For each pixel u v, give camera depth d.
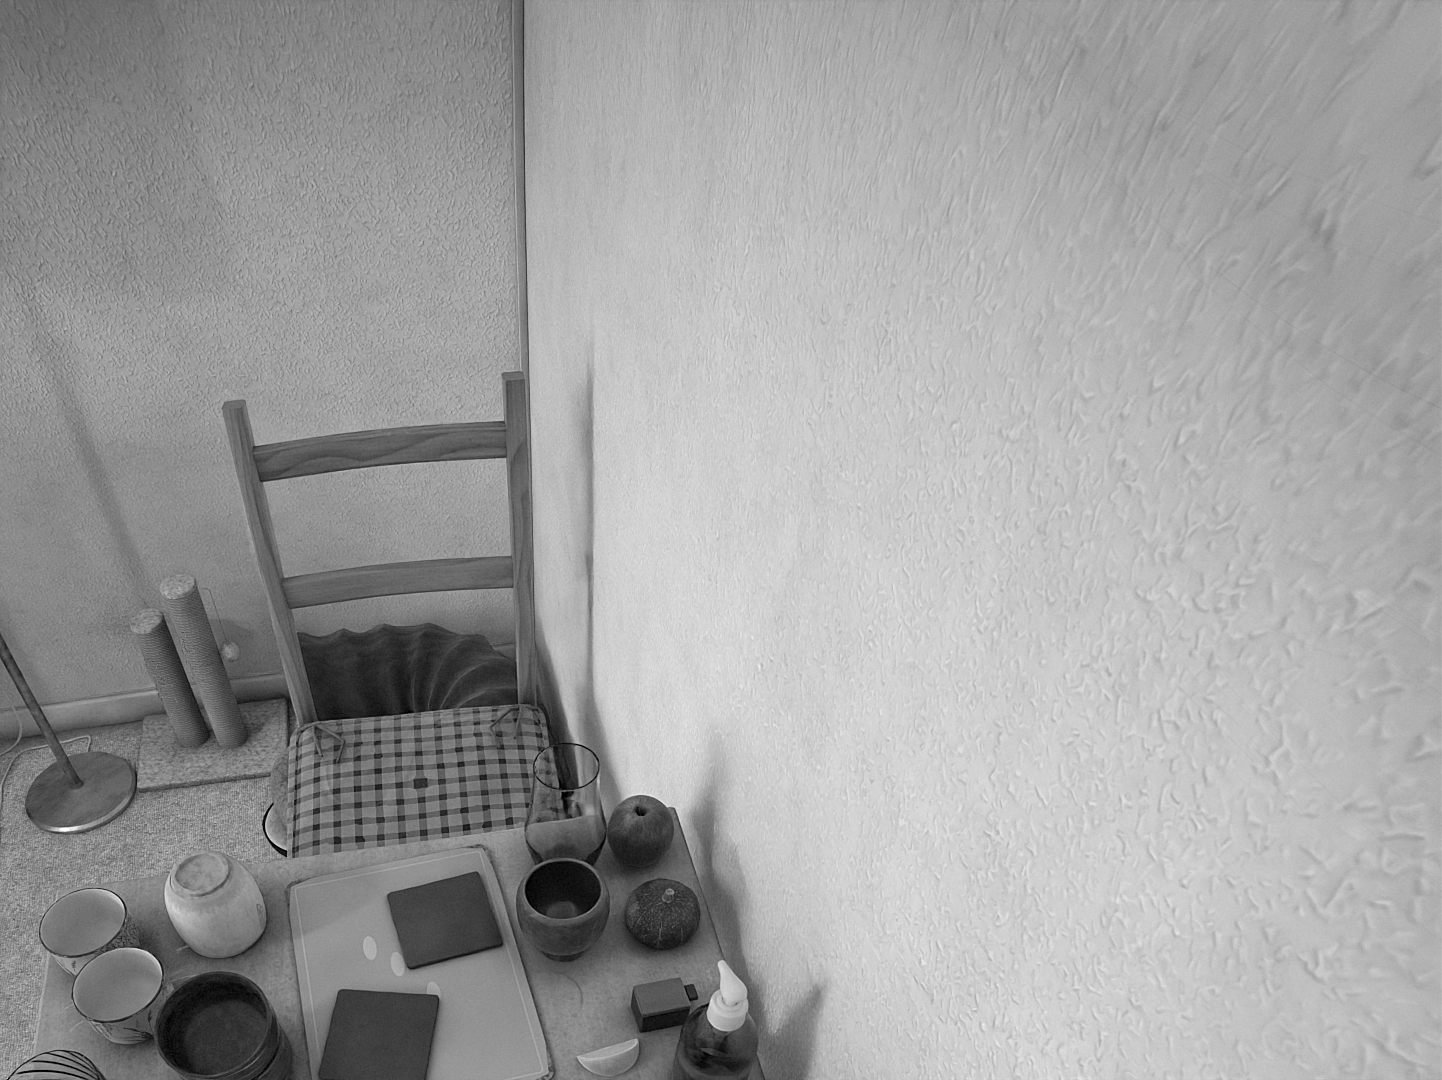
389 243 1.580
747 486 0.765
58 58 1.404
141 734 2.278
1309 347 0.305
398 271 1.615
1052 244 0.395
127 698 2.249
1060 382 0.392
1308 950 0.314
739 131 0.683
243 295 1.613
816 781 0.714
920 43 0.483
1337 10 0.318
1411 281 0.288
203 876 0.928
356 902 1.002
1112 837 0.402
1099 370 0.372
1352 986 0.302
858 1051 0.708
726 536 0.834
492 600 2.181
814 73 0.578
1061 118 0.396
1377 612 0.286
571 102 1.163
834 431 0.598
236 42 1.399
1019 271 0.412
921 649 0.537
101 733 2.288
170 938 0.994
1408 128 0.297
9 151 1.458
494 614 2.211
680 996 0.882
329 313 1.655
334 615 2.159
